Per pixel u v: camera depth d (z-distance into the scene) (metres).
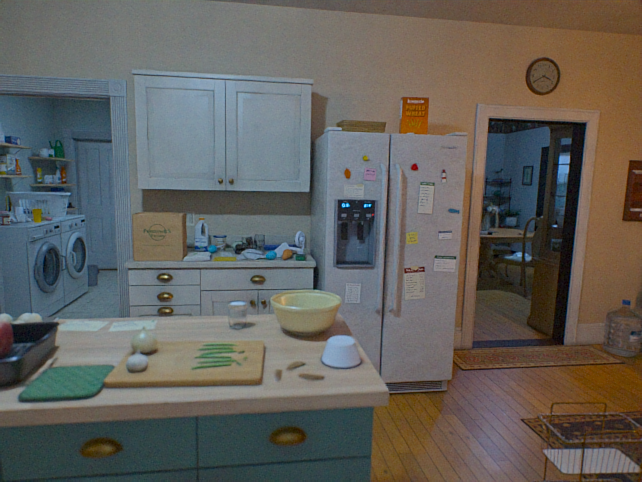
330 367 1.274
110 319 1.659
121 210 3.322
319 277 3.018
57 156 6.123
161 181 3.043
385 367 2.935
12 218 4.262
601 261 3.999
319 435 1.165
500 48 3.588
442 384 3.071
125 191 3.303
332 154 2.687
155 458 1.108
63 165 6.496
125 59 3.196
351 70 3.440
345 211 2.742
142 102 2.955
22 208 4.827
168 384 1.130
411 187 2.789
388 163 2.751
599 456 1.771
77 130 6.439
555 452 1.791
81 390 1.081
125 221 3.333
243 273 2.911
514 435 2.567
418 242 2.847
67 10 3.098
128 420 1.085
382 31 3.433
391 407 2.855
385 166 2.745
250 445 1.140
